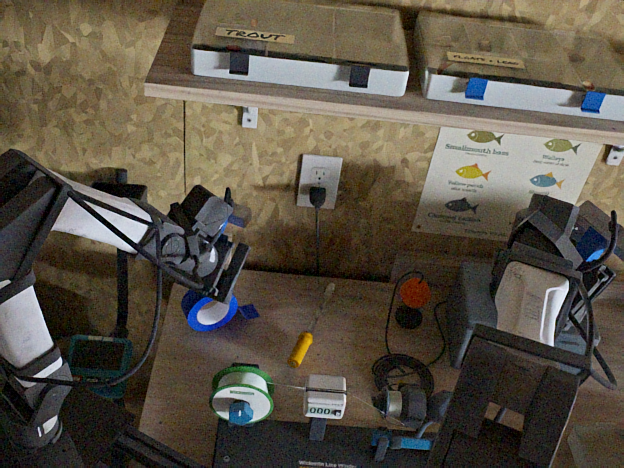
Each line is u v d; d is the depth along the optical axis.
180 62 0.900
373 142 1.188
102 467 0.965
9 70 1.116
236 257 1.108
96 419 1.014
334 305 1.291
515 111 0.895
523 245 0.774
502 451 0.570
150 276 1.407
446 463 0.578
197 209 0.980
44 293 1.446
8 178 0.748
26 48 1.090
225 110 1.154
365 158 1.209
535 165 1.209
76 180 1.255
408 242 1.332
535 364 0.583
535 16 1.038
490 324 1.126
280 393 1.128
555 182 1.231
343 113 0.872
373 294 1.324
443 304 1.323
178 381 1.125
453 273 1.334
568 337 1.127
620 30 1.049
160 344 1.178
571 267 0.749
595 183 1.233
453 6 1.031
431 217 1.289
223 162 1.222
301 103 0.864
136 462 1.009
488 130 0.883
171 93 0.859
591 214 0.883
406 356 1.212
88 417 1.016
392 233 1.318
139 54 1.093
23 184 0.767
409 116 0.873
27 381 0.852
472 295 1.171
